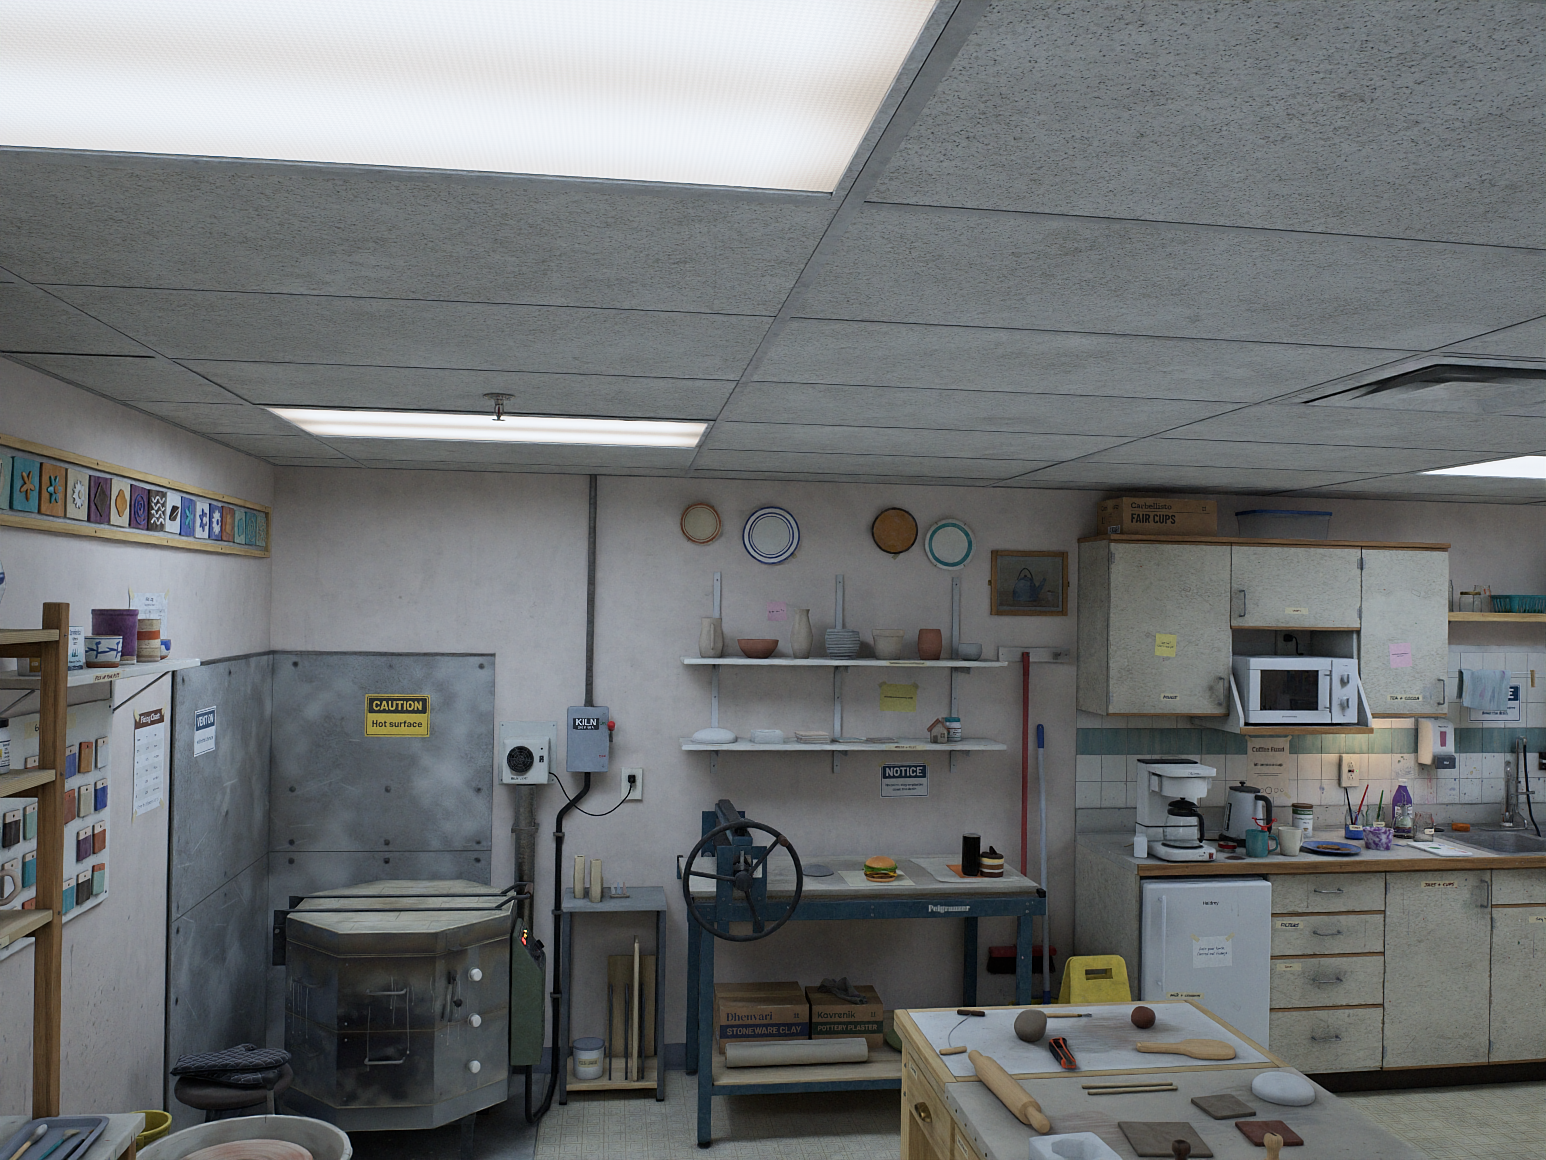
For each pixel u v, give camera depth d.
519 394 2.914
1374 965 4.517
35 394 2.661
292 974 3.818
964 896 4.199
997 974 4.926
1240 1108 2.425
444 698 4.635
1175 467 4.163
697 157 1.339
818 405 2.988
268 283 1.897
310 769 4.562
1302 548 4.792
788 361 2.458
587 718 4.628
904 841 4.885
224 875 4.007
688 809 4.770
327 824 4.566
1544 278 1.731
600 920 4.714
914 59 1.075
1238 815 4.732
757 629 4.822
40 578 2.705
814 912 4.112
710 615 4.798
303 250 1.708
